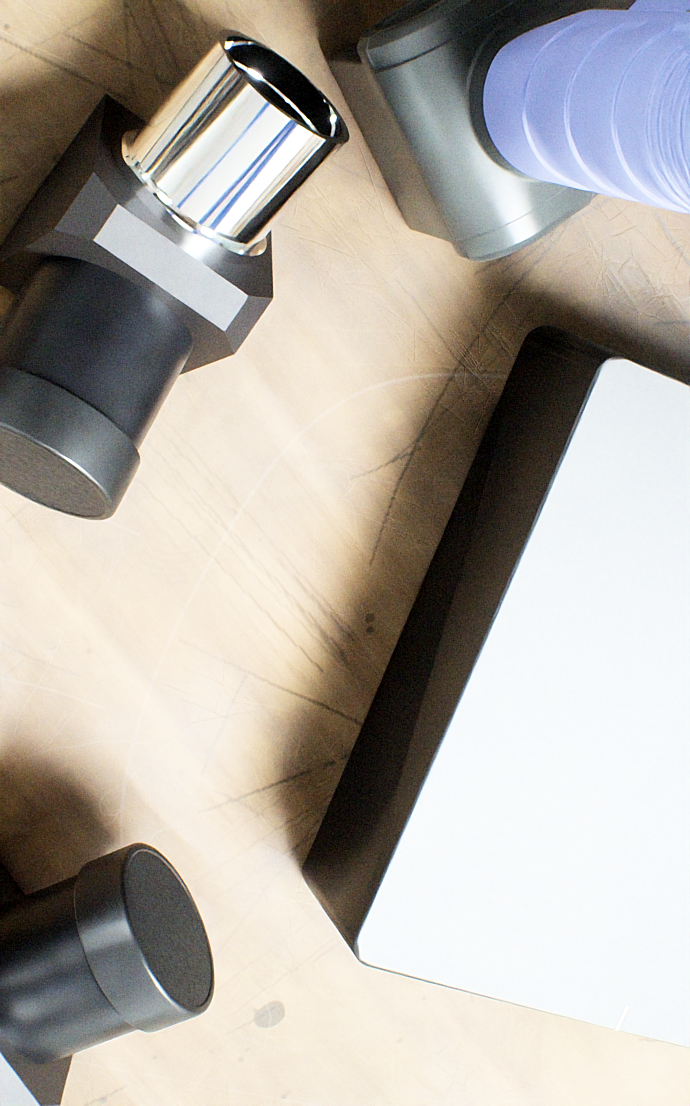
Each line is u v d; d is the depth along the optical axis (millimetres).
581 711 423
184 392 424
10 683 428
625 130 318
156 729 441
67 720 434
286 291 425
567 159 346
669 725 430
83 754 437
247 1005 464
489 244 395
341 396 435
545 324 444
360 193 425
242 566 437
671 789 435
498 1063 488
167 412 424
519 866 428
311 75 416
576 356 416
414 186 406
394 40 379
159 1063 461
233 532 435
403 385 438
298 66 414
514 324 442
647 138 310
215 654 441
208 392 426
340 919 430
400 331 435
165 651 437
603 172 334
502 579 413
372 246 428
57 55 399
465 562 432
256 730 448
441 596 438
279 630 444
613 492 413
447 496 447
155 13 403
